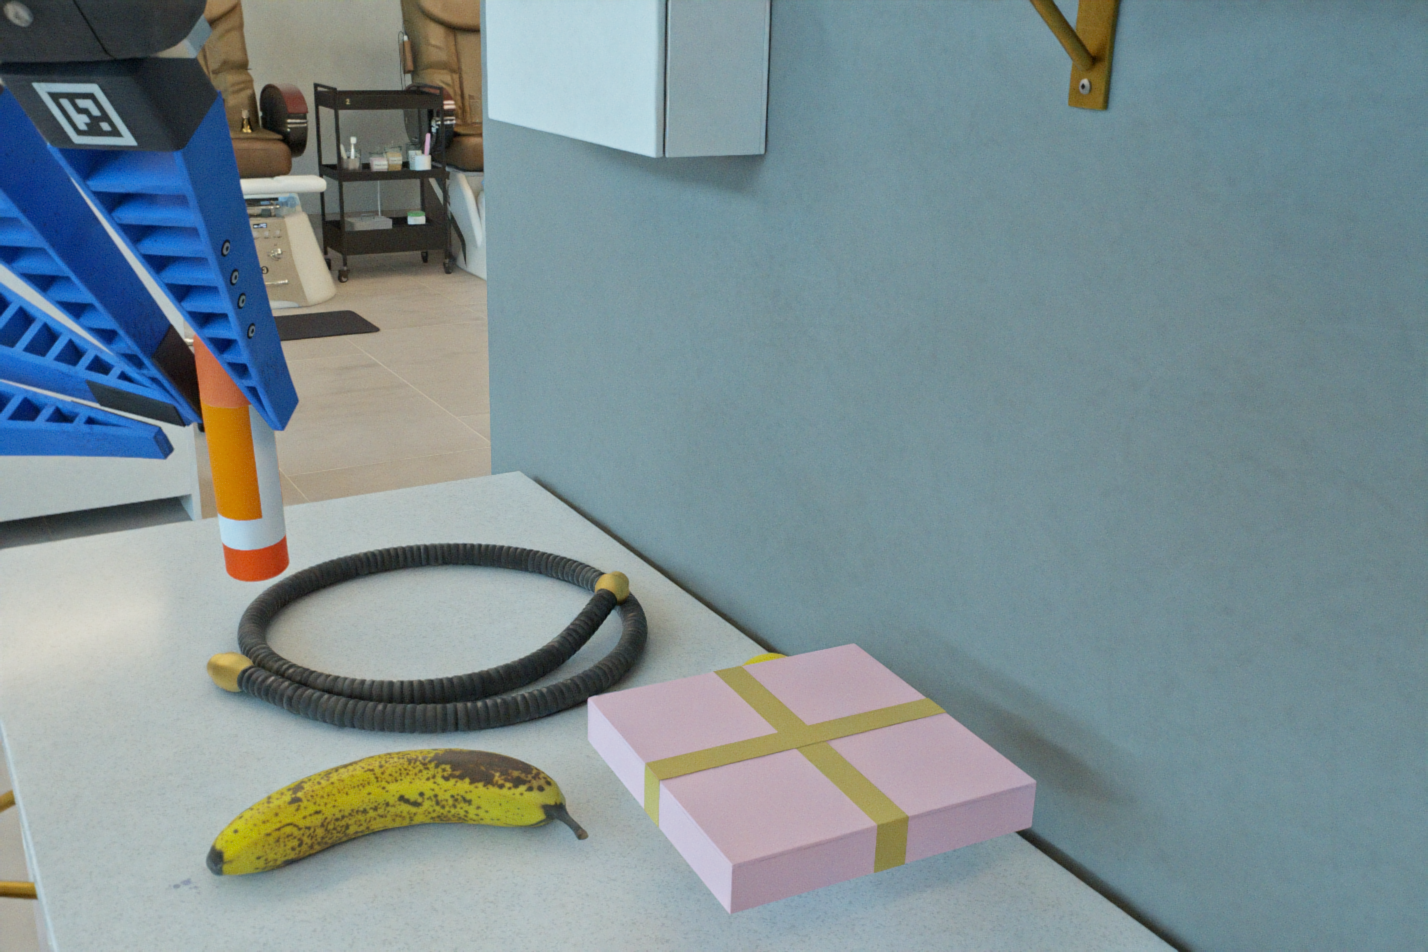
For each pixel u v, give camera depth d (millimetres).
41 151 374
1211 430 613
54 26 301
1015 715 753
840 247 828
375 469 4003
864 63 784
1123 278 644
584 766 796
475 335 5554
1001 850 730
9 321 473
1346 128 538
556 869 703
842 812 610
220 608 979
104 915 657
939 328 761
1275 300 576
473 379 4939
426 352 5277
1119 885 703
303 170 7656
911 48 748
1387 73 520
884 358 807
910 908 681
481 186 6894
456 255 6949
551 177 1158
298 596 992
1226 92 582
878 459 826
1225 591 619
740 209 916
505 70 1009
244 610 977
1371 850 574
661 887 691
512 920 663
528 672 878
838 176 820
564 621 976
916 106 751
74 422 449
